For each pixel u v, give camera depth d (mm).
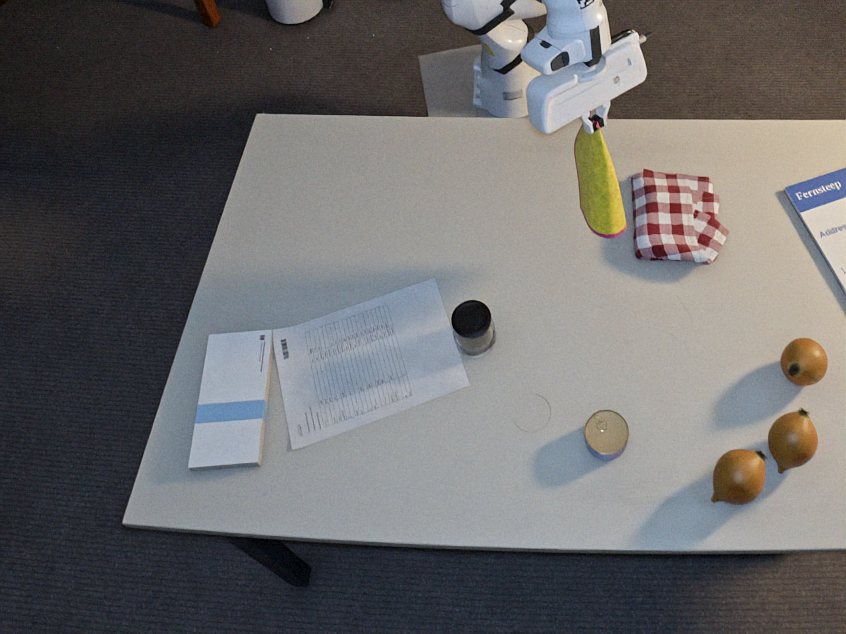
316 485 1237
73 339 2140
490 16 1757
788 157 1672
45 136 2627
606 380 1357
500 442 1286
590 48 1194
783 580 1745
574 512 1211
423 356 1386
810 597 1719
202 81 2796
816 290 1465
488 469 1256
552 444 1284
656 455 1270
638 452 1273
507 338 1410
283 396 1335
